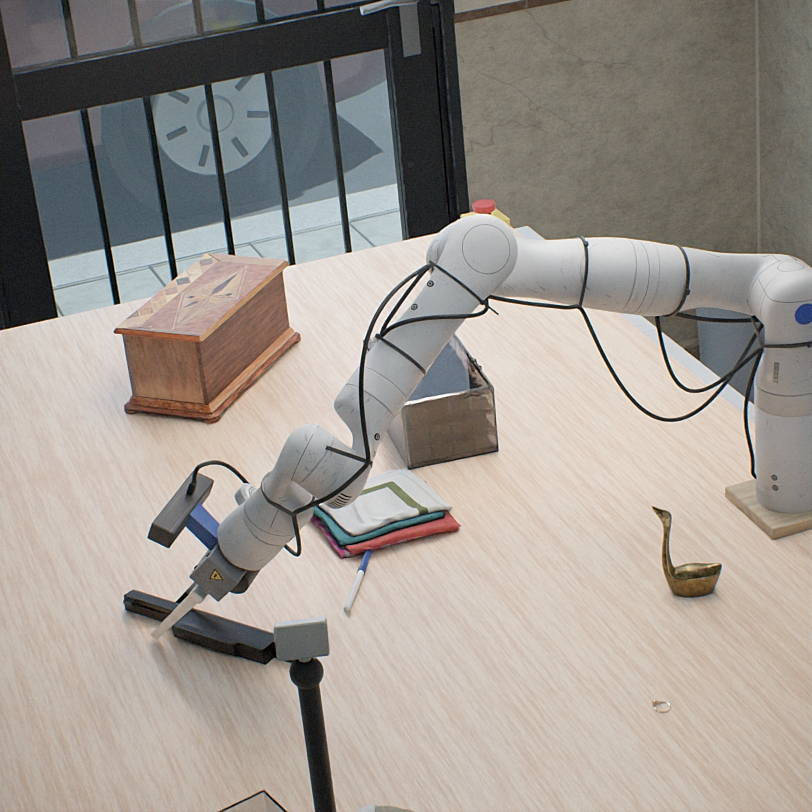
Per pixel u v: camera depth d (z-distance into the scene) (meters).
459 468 2.752
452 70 4.187
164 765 2.192
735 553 2.484
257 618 2.448
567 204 4.437
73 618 2.487
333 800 1.613
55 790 2.169
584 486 2.674
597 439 2.792
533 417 2.871
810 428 2.475
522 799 2.081
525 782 2.107
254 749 2.204
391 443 2.838
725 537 2.521
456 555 2.541
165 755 2.209
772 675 2.242
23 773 2.202
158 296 3.036
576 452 2.763
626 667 2.282
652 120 4.434
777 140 4.481
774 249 4.619
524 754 2.151
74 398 3.070
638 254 2.354
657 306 2.372
